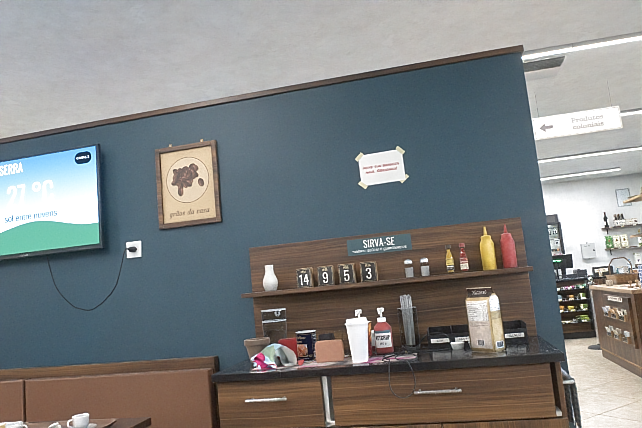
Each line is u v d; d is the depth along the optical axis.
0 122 4.287
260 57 3.563
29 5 2.679
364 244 2.540
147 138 2.887
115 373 2.728
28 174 2.945
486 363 1.887
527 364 1.879
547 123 4.755
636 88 4.989
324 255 2.578
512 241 2.302
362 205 2.582
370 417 1.982
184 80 3.820
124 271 2.835
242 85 4.020
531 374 1.873
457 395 1.921
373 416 1.980
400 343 2.455
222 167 2.769
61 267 2.925
